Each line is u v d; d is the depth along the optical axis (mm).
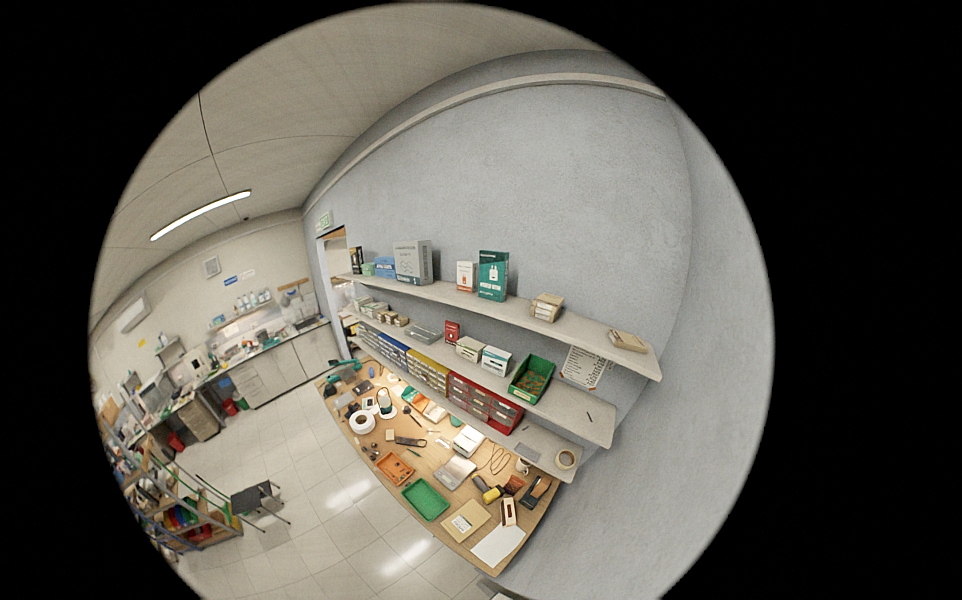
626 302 378
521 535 520
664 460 143
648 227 237
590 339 380
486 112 348
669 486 89
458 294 679
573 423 473
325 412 2299
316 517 1130
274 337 2336
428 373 1010
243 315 2126
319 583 552
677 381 200
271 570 471
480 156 480
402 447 1000
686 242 152
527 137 337
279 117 296
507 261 537
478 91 281
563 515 453
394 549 977
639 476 199
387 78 274
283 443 1800
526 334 689
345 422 1148
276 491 1250
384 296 1316
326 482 1476
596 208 332
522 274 607
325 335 2789
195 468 977
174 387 1229
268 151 539
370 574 746
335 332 2809
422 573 790
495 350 695
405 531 1128
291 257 2423
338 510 1239
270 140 442
